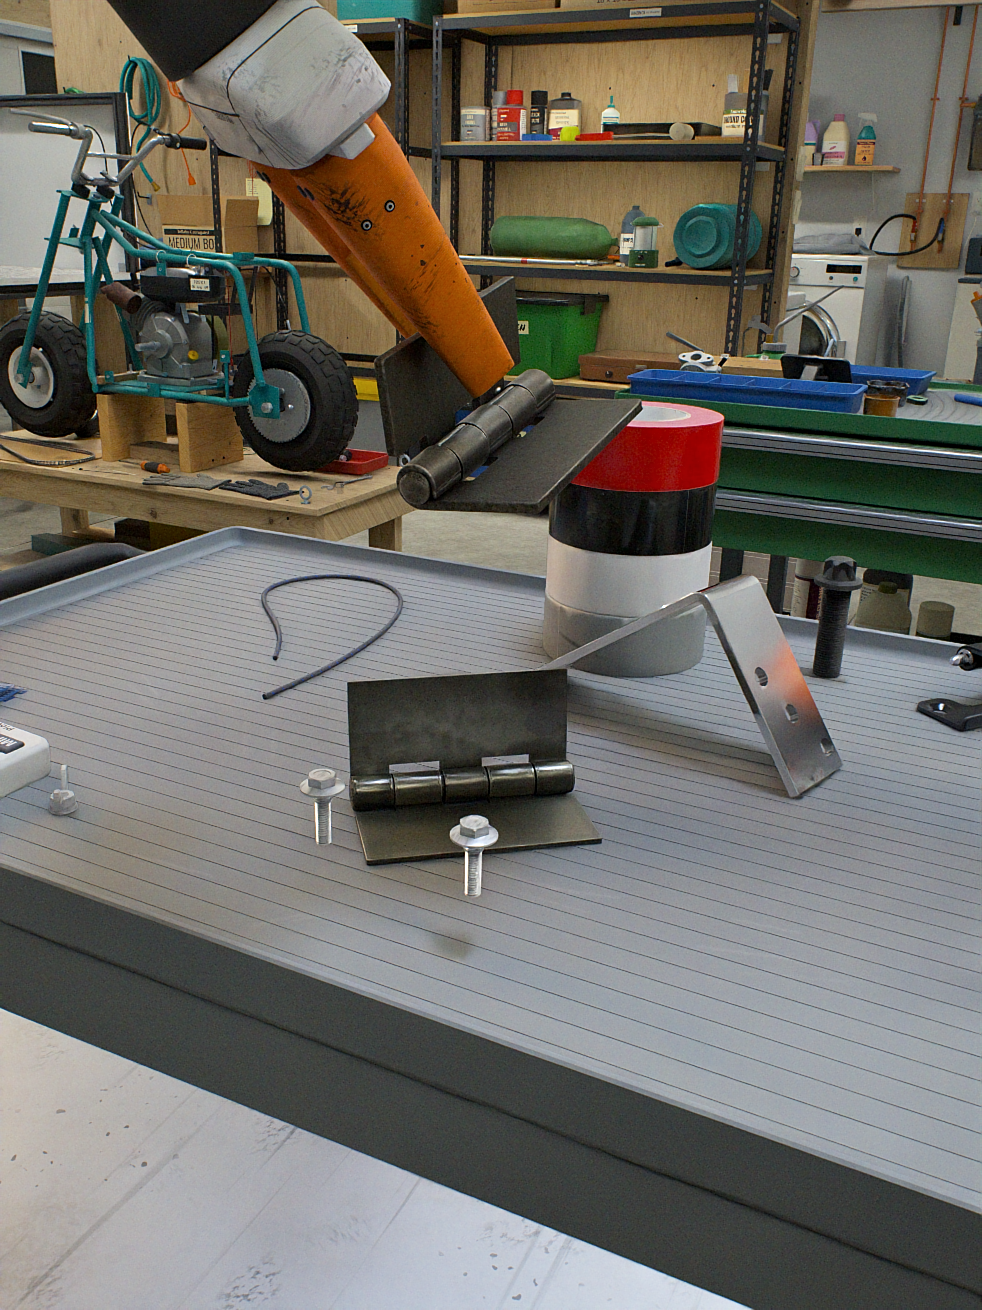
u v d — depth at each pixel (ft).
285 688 2.110
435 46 13.886
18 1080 1.006
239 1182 0.905
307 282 17.481
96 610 2.518
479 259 14.563
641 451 2.065
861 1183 1.017
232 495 9.545
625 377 14.323
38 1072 1.016
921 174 20.599
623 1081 1.108
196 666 2.218
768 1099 1.154
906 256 21.047
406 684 1.687
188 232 16.809
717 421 2.127
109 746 1.878
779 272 14.383
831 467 5.595
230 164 17.469
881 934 1.429
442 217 16.183
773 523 5.806
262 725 1.971
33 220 16.285
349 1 14.511
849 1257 1.062
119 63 17.819
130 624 2.435
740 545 5.917
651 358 14.335
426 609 2.576
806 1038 1.242
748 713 2.068
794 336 16.234
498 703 1.725
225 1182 0.905
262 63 1.089
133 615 2.490
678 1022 1.262
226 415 10.604
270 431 9.921
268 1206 0.884
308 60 1.073
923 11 19.845
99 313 19.485
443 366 1.418
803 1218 1.056
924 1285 1.034
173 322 10.278
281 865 1.548
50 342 10.830
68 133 9.449
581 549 2.173
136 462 10.712
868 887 1.528
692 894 1.503
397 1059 1.232
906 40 20.086
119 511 10.215
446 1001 1.285
